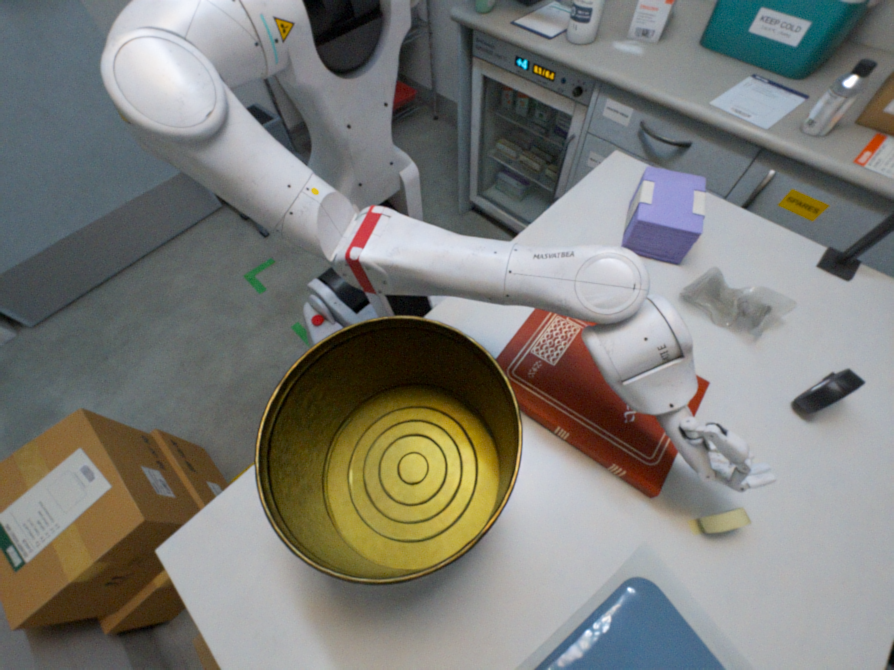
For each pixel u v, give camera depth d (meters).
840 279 0.745
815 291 0.733
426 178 2.177
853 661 0.460
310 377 0.459
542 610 0.493
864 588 0.496
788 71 0.981
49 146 1.447
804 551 0.518
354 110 0.544
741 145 0.938
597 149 1.218
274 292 1.791
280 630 0.489
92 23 1.362
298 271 1.852
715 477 0.449
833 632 0.474
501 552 0.527
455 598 0.501
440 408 0.620
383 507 0.548
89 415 0.974
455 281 0.465
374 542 0.526
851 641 0.469
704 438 0.425
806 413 0.614
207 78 0.364
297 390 0.446
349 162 0.605
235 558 0.531
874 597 0.490
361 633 0.485
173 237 1.991
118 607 0.954
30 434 1.473
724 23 1.017
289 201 0.444
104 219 1.706
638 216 0.721
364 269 0.487
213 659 0.991
